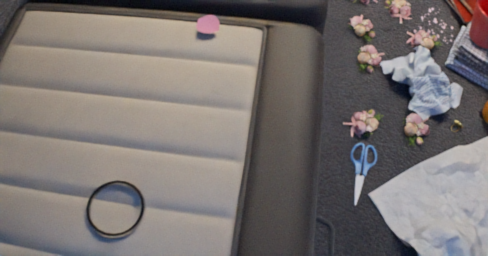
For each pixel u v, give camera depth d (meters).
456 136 0.989
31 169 0.538
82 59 0.622
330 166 0.954
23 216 0.508
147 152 0.555
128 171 0.537
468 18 1.121
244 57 0.624
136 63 0.617
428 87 1.016
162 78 0.604
